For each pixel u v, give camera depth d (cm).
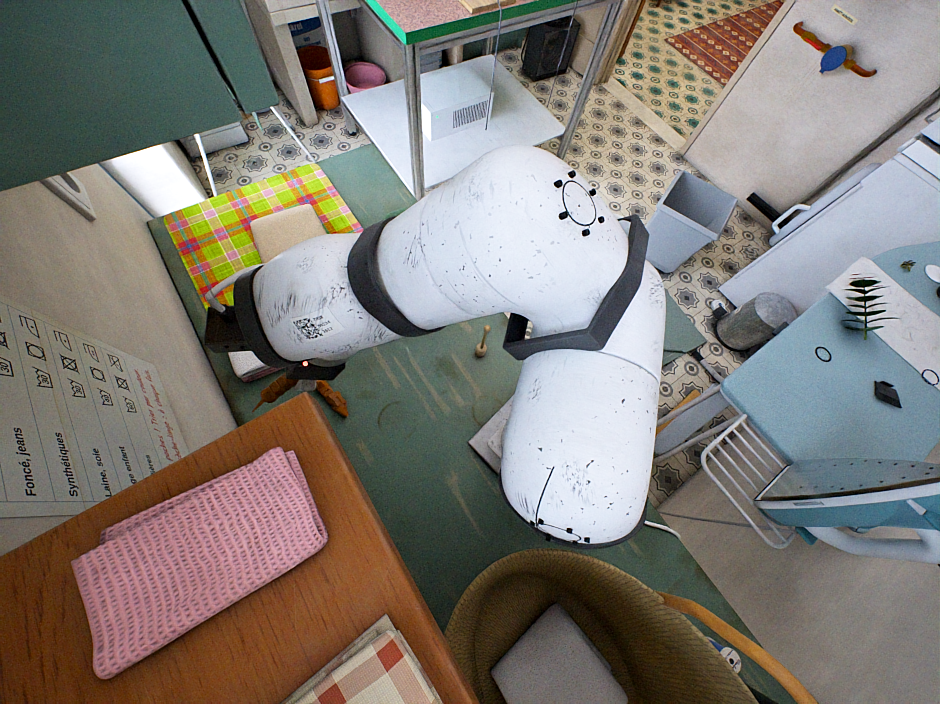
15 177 15.5
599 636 52.6
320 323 21.1
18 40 12.7
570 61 260.2
